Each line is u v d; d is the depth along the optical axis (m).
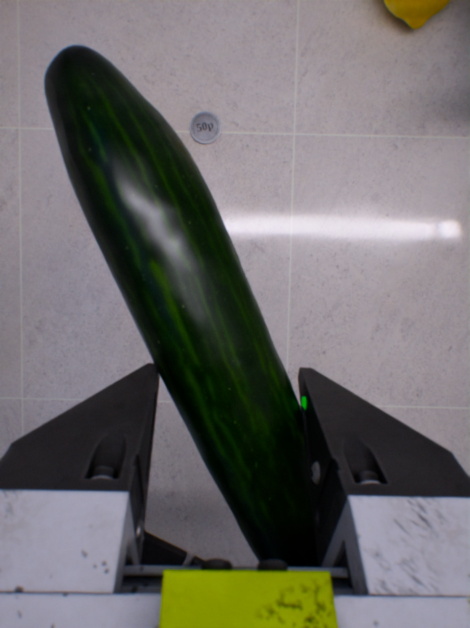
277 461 0.154
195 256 0.142
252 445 0.151
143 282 0.140
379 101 0.435
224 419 0.148
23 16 0.430
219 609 0.081
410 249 0.445
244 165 0.439
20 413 0.457
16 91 0.435
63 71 0.144
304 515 0.158
